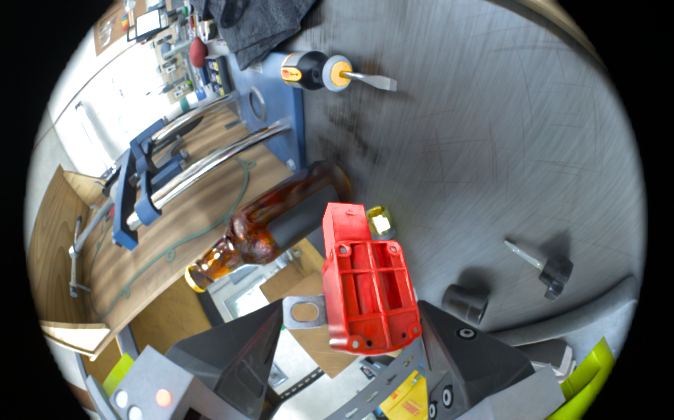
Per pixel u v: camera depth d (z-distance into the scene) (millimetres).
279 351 2654
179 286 645
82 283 129
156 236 213
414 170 128
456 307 129
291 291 333
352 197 215
